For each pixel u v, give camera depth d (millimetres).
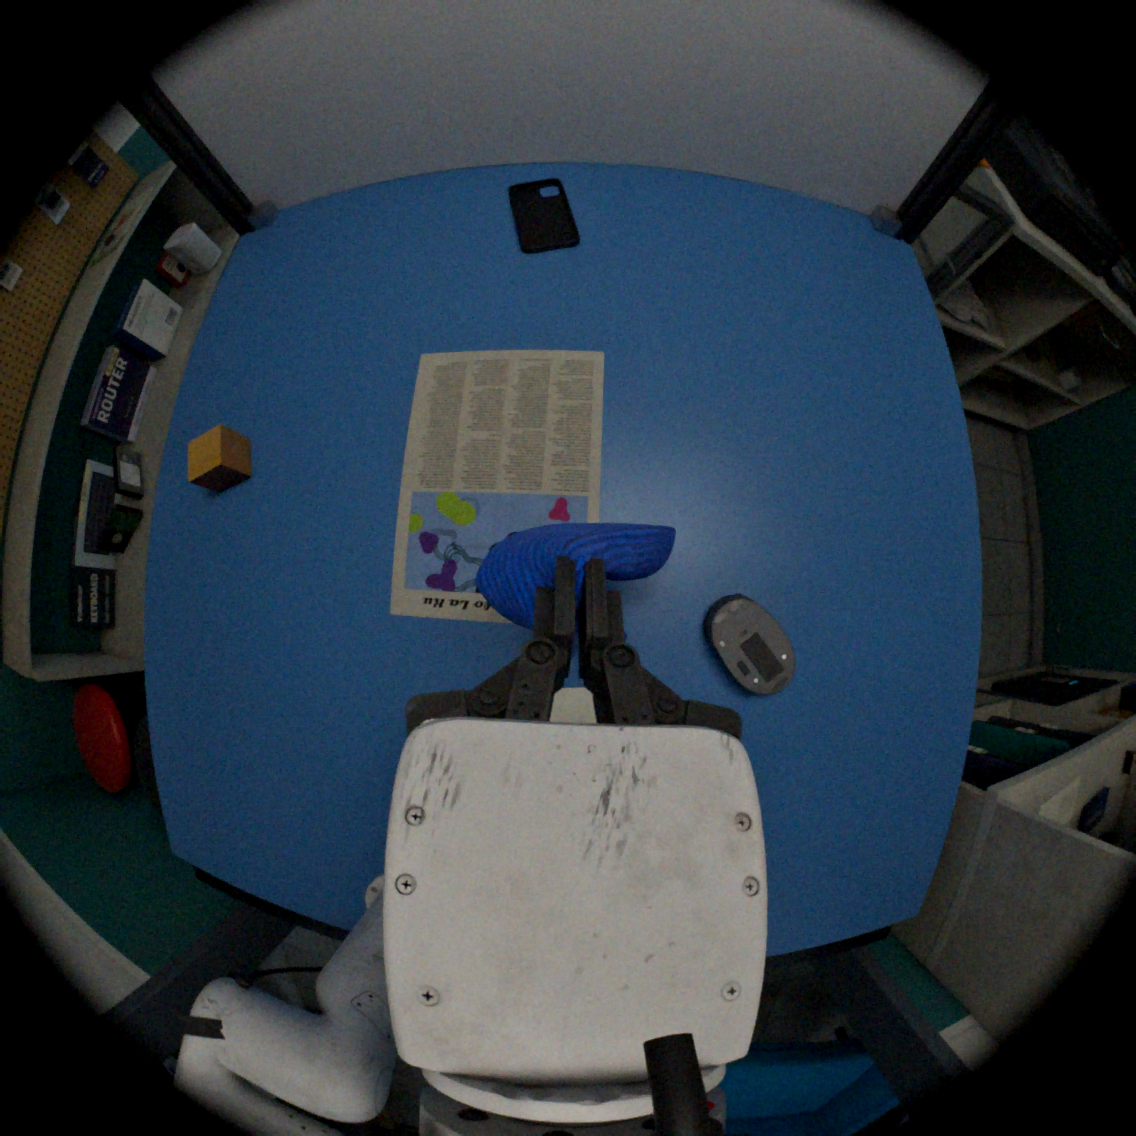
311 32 193
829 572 440
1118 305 346
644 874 87
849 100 274
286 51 209
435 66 302
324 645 453
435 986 65
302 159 418
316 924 427
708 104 355
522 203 488
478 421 465
